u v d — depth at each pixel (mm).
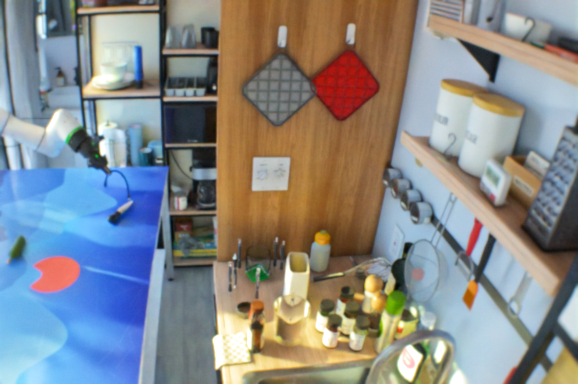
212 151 2652
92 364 1205
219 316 1284
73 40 3356
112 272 1598
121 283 1549
